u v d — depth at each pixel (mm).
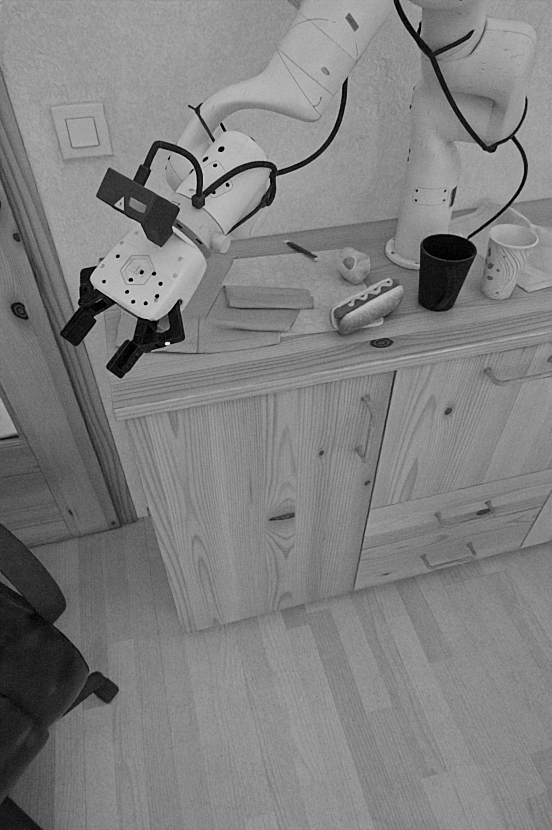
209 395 855
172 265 629
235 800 1223
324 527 1219
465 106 888
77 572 1603
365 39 633
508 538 1492
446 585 1571
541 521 1473
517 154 1205
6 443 1362
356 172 1141
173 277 627
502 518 1404
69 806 1216
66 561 1627
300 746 1295
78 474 1492
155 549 1653
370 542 1316
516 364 1005
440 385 992
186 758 1279
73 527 1638
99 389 1354
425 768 1264
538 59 1077
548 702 1359
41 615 969
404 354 911
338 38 620
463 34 752
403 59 1015
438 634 1475
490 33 775
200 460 967
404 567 1453
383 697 1368
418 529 1332
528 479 1302
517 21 776
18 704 862
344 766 1267
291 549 1247
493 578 1586
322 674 1406
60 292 1142
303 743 1300
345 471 1097
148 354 913
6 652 893
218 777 1253
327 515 1189
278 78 648
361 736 1309
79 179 1016
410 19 973
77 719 1336
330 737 1308
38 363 1225
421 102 911
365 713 1344
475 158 1187
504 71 784
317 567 1334
